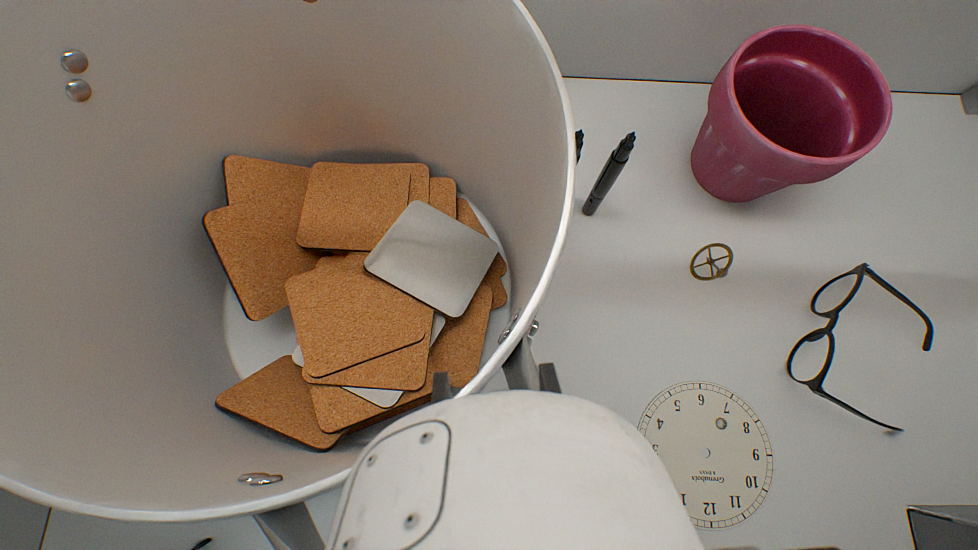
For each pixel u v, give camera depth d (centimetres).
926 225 49.7
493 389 43.3
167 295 35.7
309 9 29.5
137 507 15.5
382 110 39.3
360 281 39.0
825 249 48.5
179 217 36.5
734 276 47.3
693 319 45.9
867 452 43.0
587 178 49.8
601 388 43.7
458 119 35.5
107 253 30.0
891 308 46.9
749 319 46.1
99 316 28.1
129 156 30.5
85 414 22.0
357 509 8.6
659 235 48.2
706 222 48.8
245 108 35.5
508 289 45.5
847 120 42.0
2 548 35.4
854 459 42.7
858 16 44.3
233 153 38.2
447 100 34.3
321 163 44.7
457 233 43.0
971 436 43.7
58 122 25.6
